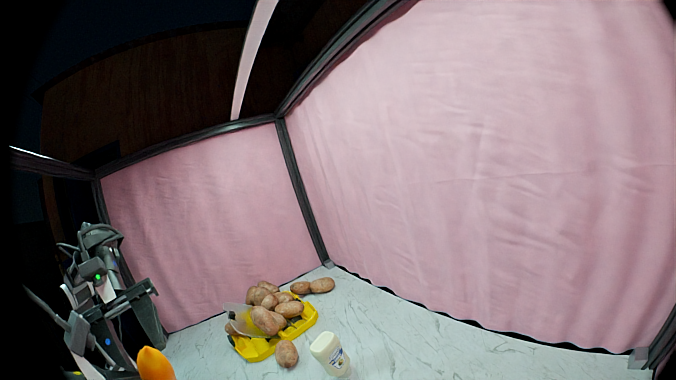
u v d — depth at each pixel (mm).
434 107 367
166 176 633
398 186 500
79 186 827
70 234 578
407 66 370
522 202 288
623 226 139
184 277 646
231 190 810
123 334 787
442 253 453
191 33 1342
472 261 404
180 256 651
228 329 519
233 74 1689
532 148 250
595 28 99
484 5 211
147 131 1189
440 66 319
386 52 392
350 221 745
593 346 159
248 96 1799
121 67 898
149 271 544
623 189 137
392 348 438
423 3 281
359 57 452
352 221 720
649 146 90
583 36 122
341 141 639
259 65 1852
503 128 278
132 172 528
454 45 282
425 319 509
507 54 226
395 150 467
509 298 336
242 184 841
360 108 520
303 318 625
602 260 175
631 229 126
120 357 68
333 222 860
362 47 431
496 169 307
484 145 310
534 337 287
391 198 541
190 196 695
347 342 495
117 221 470
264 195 905
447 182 397
